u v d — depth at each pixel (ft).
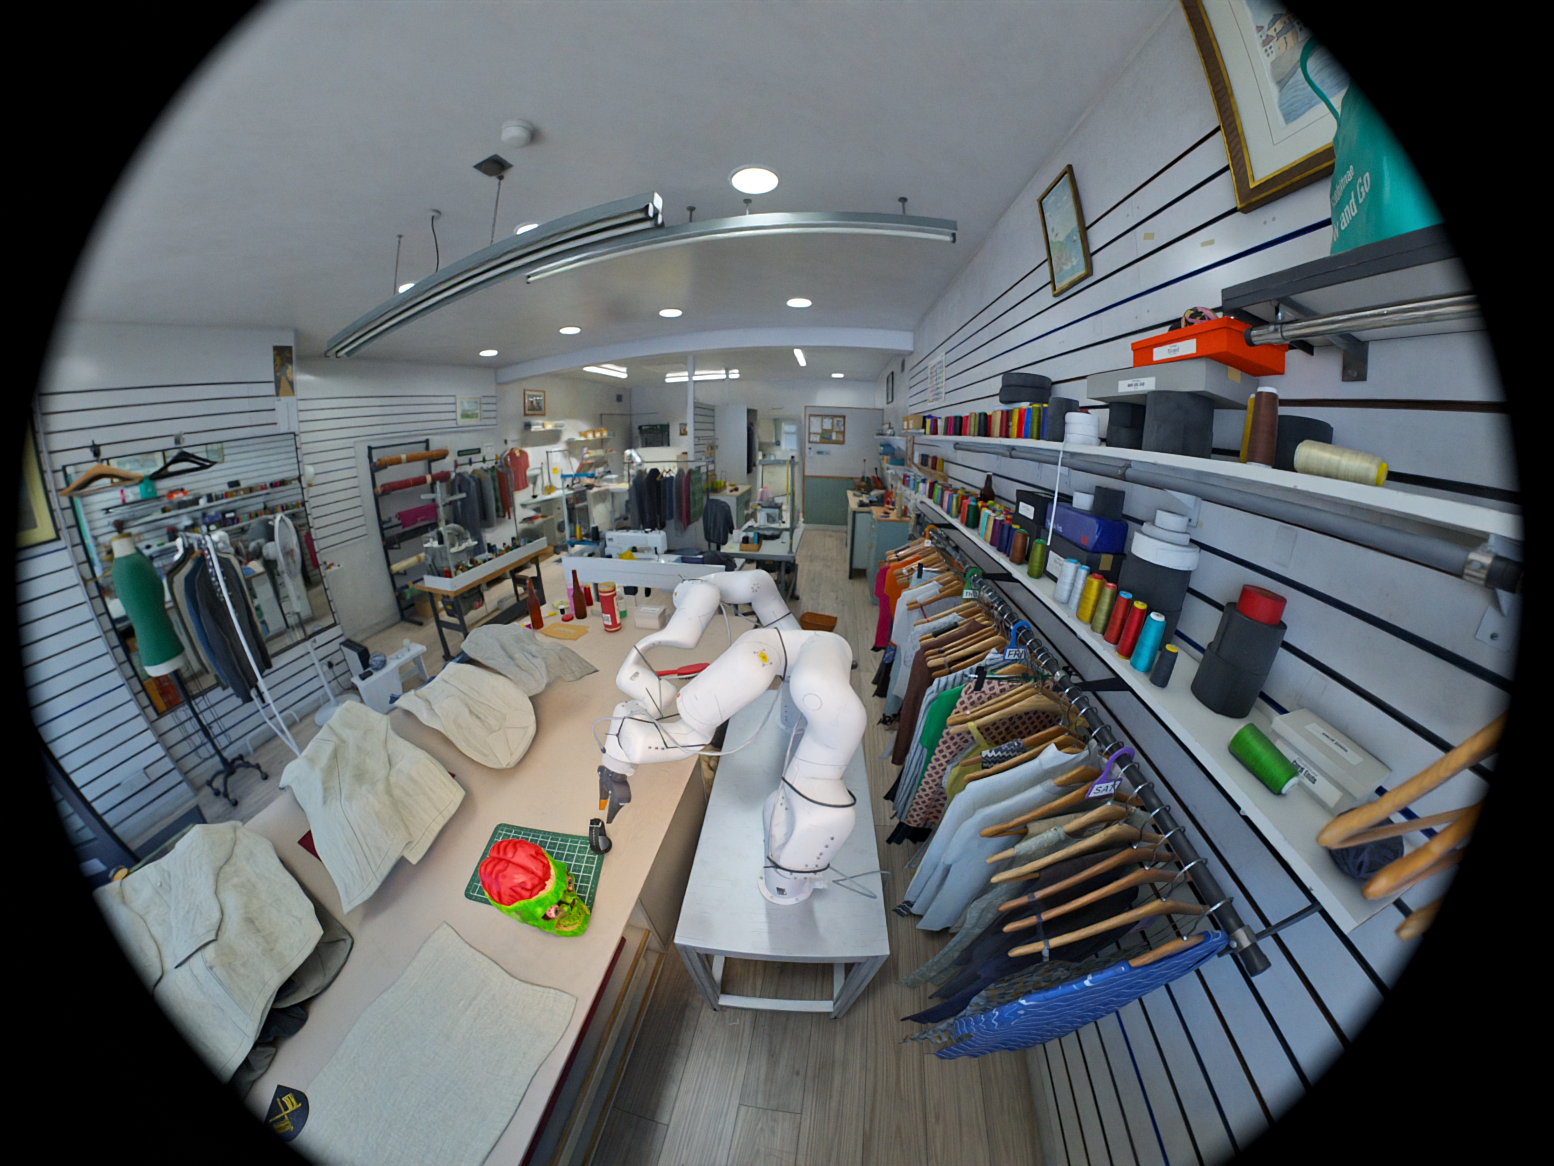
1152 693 1.502
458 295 3.828
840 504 22.730
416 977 1.015
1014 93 1.818
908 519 12.360
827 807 1.630
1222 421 1.470
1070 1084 1.078
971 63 1.625
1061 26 0.973
